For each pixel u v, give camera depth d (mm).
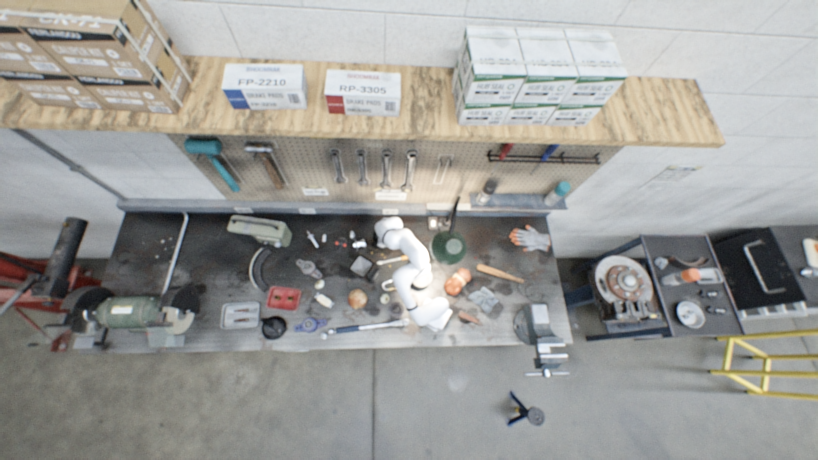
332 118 851
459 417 2296
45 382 2186
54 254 1529
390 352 2423
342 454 2161
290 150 1280
